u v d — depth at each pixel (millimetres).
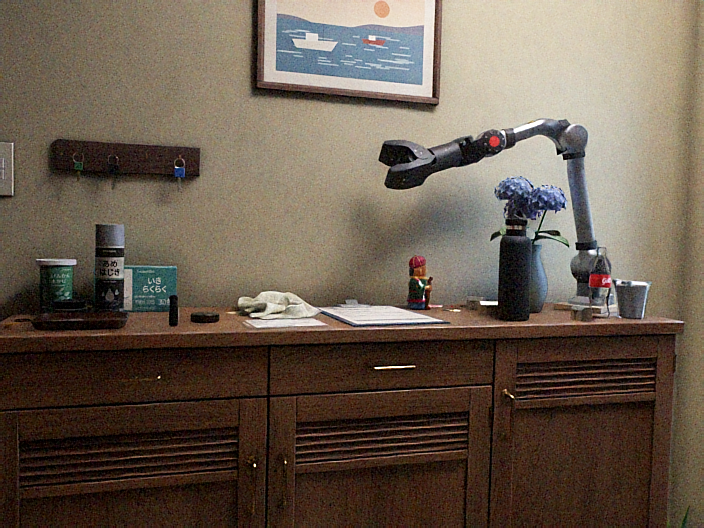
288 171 1611
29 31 1420
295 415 1247
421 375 1323
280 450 1241
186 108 1529
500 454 1390
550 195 1545
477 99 1758
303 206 1628
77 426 1129
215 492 1215
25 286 1445
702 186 1934
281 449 1242
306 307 1472
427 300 1606
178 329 1198
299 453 1256
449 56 1726
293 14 1586
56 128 1447
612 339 1463
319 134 1630
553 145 1838
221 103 1553
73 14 1445
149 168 1499
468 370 1355
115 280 1314
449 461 1361
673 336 1514
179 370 1176
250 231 1591
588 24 1851
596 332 1436
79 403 1127
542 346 1408
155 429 1169
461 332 1334
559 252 1864
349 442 1295
